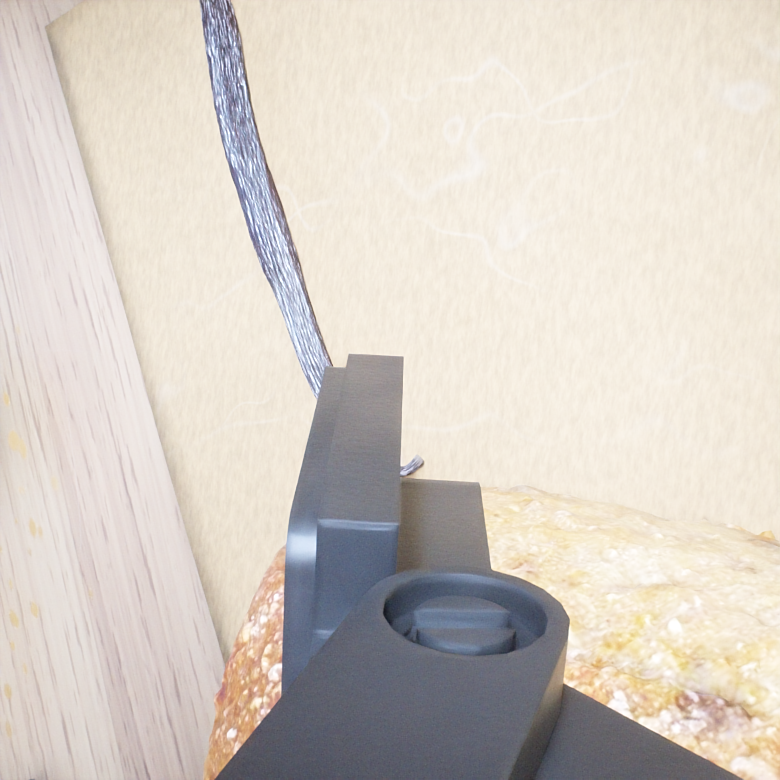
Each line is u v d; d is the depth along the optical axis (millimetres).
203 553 307
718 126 242
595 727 68
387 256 279
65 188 328
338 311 286
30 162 334
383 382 100
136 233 316
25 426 338
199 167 305
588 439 257
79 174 326
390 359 107
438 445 274
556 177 258
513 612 72
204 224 305
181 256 309
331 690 60
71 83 326
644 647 177
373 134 280
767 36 237
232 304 301
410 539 90
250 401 299
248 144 290
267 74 294
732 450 242
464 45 268
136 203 315
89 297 325
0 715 345
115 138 318
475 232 268
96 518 326
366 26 280
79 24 324
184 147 307
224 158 301
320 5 286
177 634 313
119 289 319
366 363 105
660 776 64
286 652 78
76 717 331
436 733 57
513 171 263
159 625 316
